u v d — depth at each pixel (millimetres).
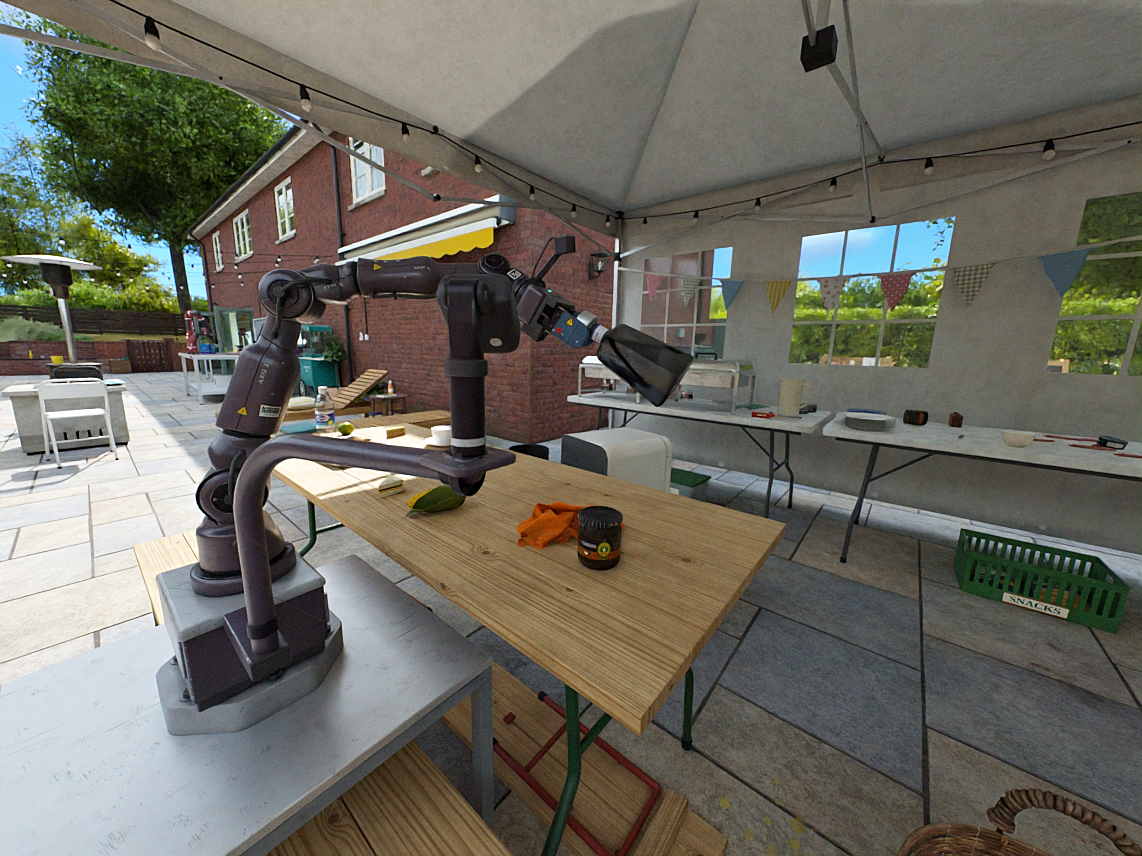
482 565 767
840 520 2844
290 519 2680
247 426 583
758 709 1333
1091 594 1934
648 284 3754
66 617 1701
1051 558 2036
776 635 1681
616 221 3892
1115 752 1213
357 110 2057
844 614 1826
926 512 3019
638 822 963
